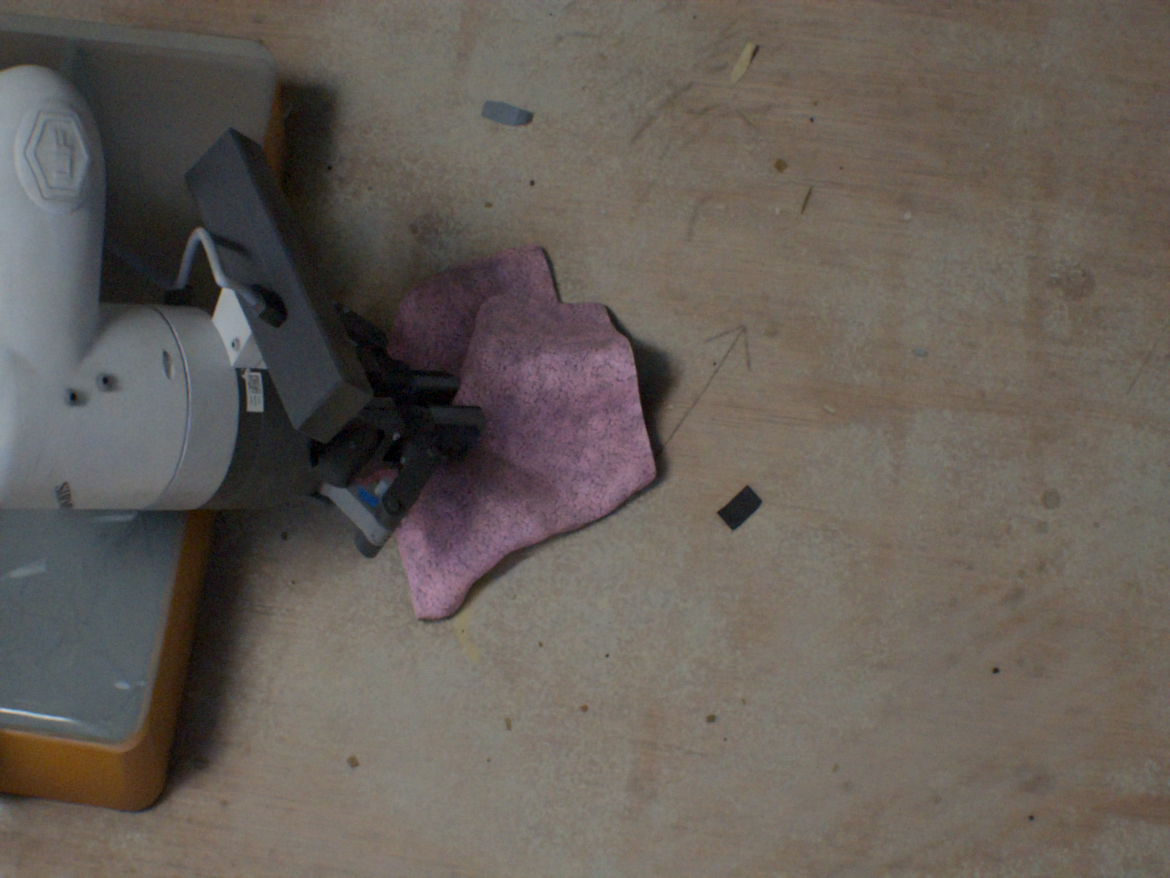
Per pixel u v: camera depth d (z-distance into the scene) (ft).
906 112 5.275
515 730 4.788
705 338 5.089
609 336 4.977
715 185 5.223
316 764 4.775
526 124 5.293
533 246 5.161
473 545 4.836
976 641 4.824
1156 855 4.651
